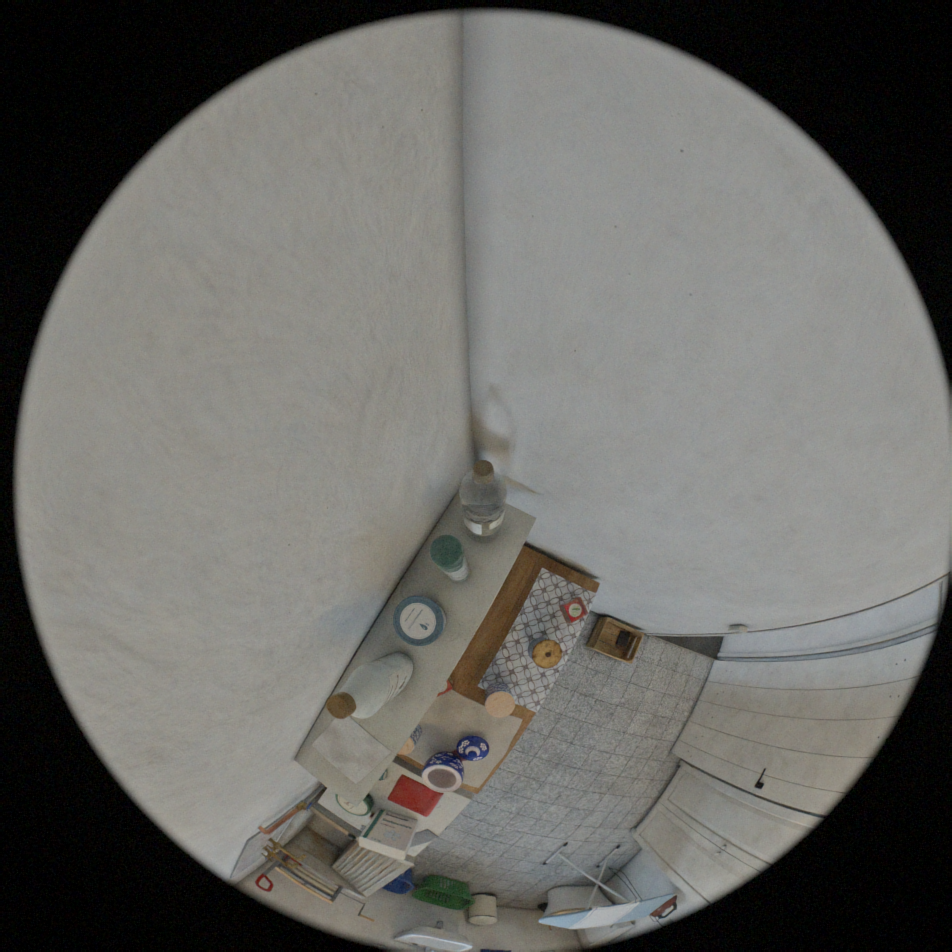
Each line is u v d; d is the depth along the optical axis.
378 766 0.378
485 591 0.605
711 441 0.312
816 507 0.223
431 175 0.145
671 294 0.200
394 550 0.514
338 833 0.480
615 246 0.190
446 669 0.518
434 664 0.522
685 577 0.669
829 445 0.157
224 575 0.161
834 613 0.278
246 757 0.173
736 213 0.080
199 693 0.117
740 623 0.701
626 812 0.838
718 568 0.534
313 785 0.525
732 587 0.559
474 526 0.534
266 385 0.151
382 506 0.403
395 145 0.091
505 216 0.211
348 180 0.094
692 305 0.194
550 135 0.101
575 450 0.511
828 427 0.147
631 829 0.697
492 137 0.119
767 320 0.142
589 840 0.710
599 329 0.289
